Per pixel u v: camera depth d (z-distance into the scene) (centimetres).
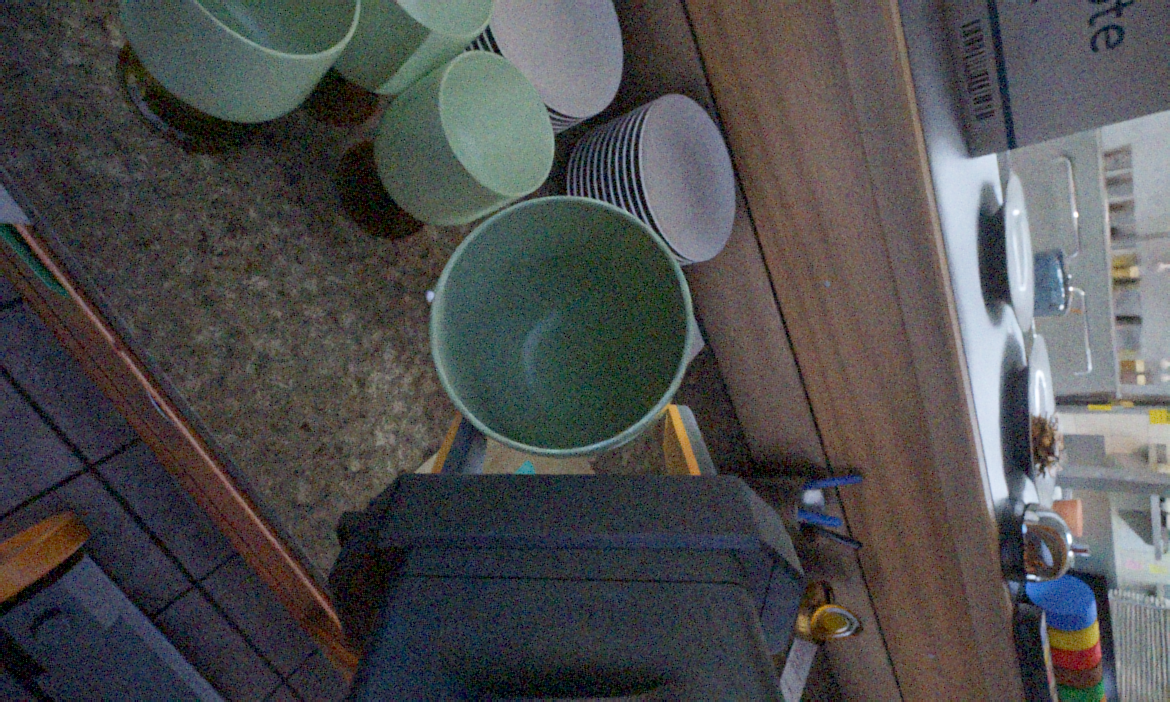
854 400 62.0
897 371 57.1
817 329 60.0
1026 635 58.0
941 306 44.9
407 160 30.7
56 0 28.7
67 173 28.7
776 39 47.6
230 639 118.2
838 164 50.0
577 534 13.2
